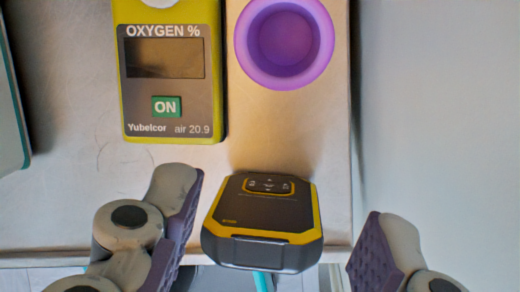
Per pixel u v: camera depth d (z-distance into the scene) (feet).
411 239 0.374
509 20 0.371
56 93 1.225
